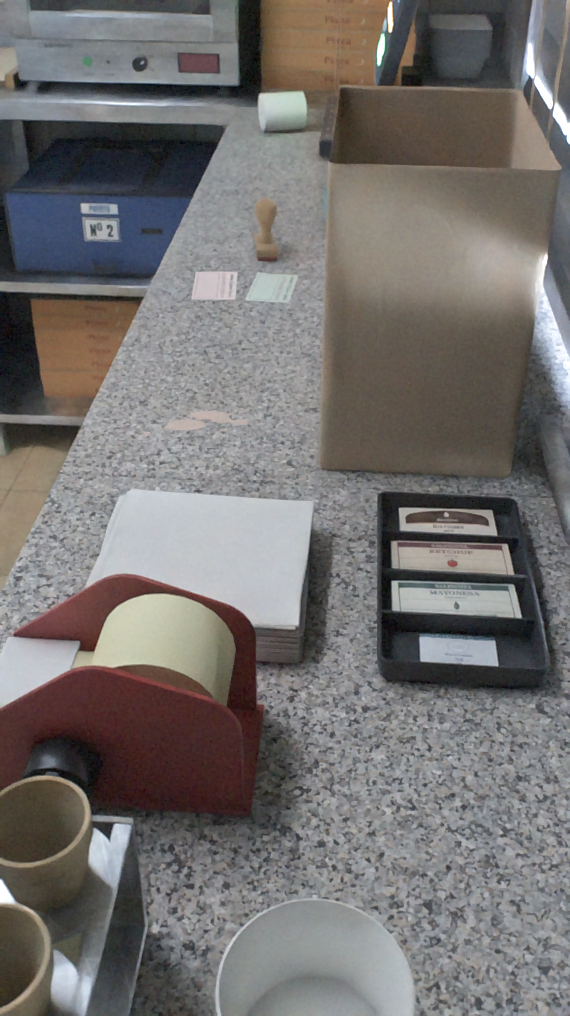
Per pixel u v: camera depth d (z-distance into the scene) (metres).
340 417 0.874
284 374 1.062
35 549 0.807
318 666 0.699
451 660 0.695
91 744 0.569
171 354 1.099
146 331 1.147
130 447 0.938
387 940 0.468
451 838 0.582
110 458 0.921
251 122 1.927
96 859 0.460
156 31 2.005
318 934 0.493
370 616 0.743
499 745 0.640
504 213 0.757
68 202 2.263
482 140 0.980
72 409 2.576
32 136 2.695
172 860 0.568
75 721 0.559
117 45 2.047
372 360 0.839
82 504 0.860
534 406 1.008
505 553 0.785
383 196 0.756
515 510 0.822
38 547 0.809
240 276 1.286
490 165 0.994
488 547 0.791
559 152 1.283
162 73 2.072
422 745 0.640
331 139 1.706
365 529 0.833
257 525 0.783
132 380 1.048
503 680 0.676
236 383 1.044
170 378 1.053
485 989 0.507
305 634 0.726
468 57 2.217
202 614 0.589
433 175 0.744
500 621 0.714
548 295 1.211
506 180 0.742
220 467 0.910
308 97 2.100
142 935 0.526
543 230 0.761
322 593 0.764
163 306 1.206
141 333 1.143
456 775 0.620
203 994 0.504
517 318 0.806
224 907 0.544
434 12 2.426
